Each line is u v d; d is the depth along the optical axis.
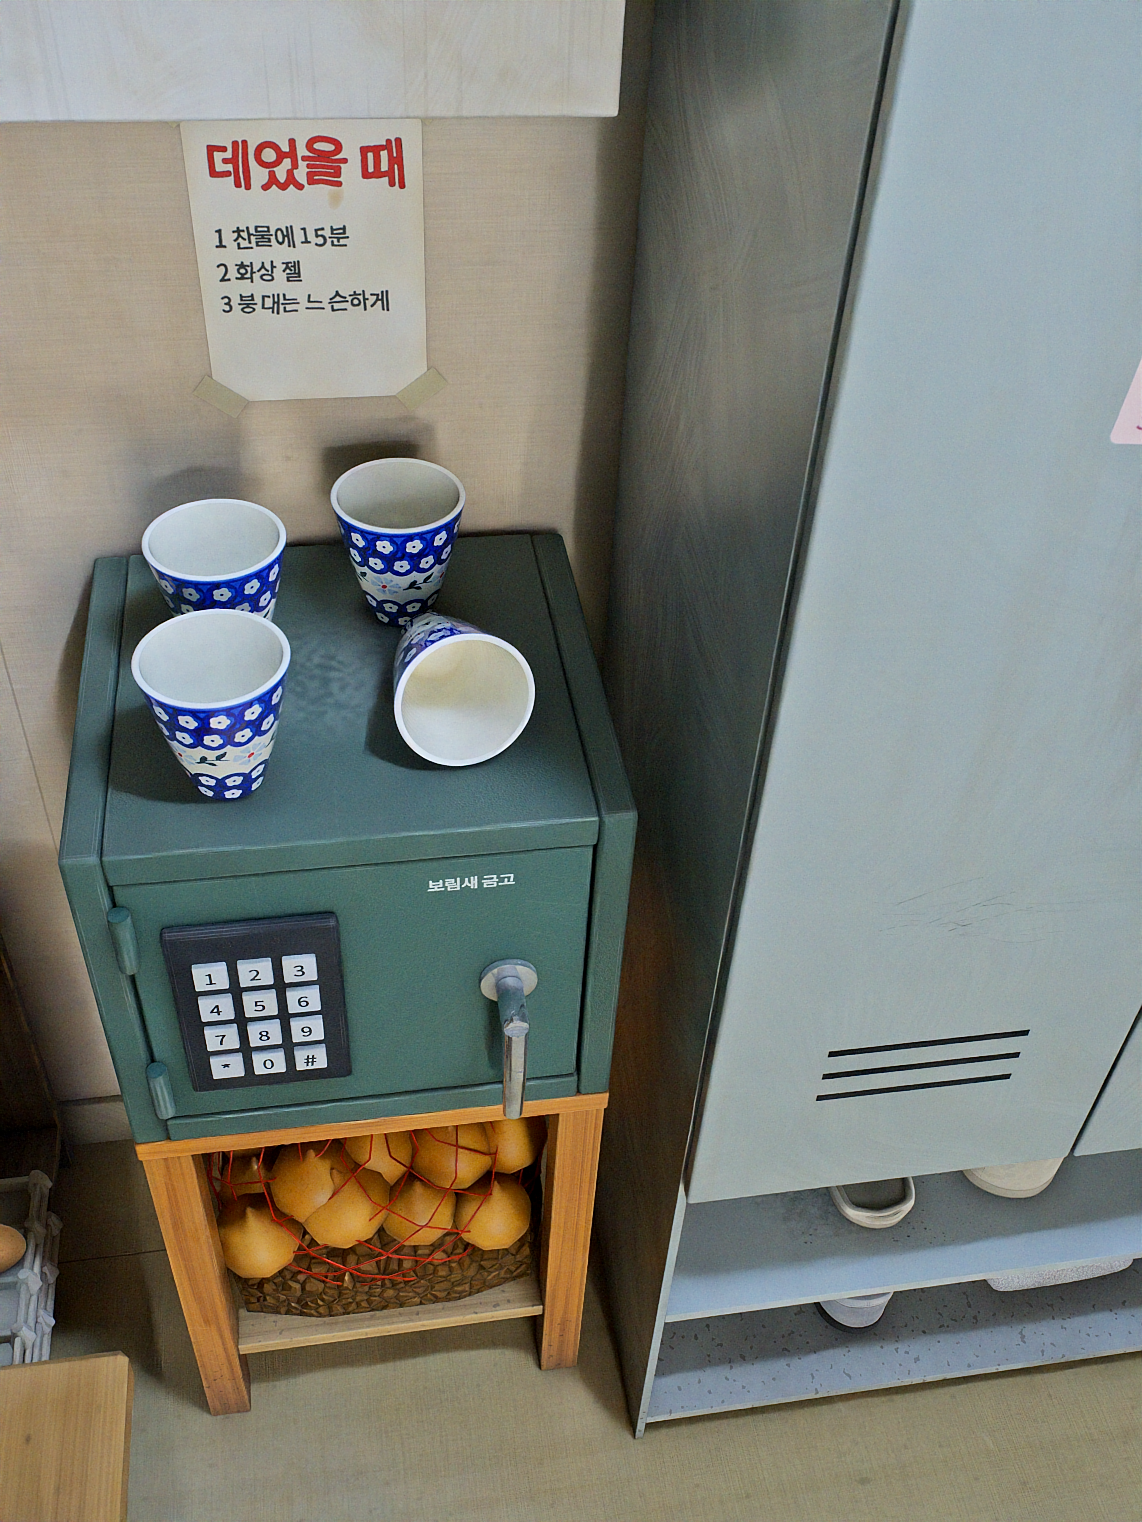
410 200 0.967
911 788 0.813
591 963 1.018
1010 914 0.906
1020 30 0.543
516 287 1.021
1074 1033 1.008
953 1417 1.421
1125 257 0.613
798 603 0.713
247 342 1.016
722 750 0.870
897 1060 0.995
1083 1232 1.305
